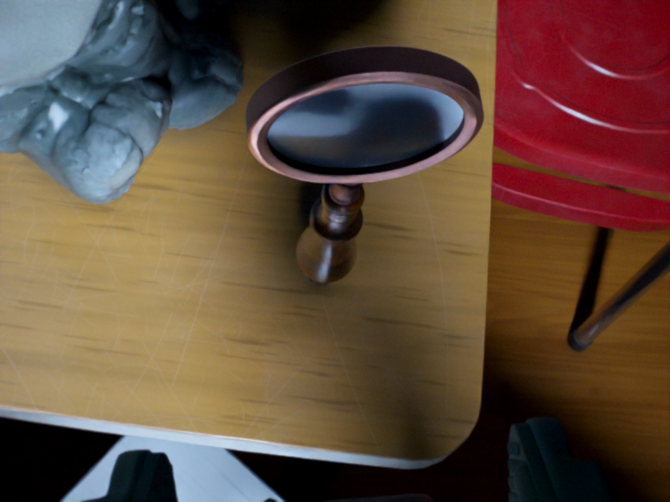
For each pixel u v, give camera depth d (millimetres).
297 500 840
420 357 518
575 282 1367
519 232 1381
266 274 523
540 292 1355
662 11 959
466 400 513
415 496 149
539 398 1305
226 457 579
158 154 538
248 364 506
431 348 520
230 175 539
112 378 495
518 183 965
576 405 1308
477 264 539
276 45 570
